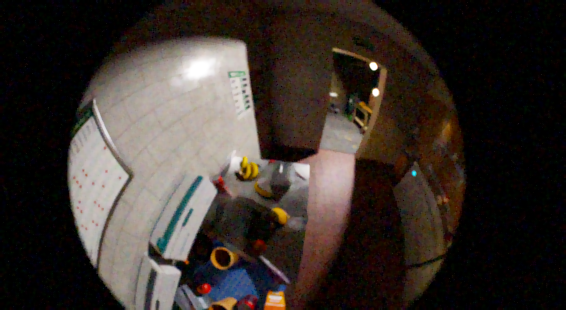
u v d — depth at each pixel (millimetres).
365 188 1537
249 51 706
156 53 109
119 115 102
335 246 1039
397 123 1068
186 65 273
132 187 192
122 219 130
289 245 454
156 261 189
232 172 811
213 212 596
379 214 1153
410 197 747
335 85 3405
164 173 336
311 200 1547
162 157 319
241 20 363
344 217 1283
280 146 2359
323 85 1265
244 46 602
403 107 792
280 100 1646
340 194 1546
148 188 261
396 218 980
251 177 738
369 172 1765
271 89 1533
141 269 117
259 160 878
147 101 191
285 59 1110
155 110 238
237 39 478
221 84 556
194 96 401
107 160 89
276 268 380
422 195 484
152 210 271
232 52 512
